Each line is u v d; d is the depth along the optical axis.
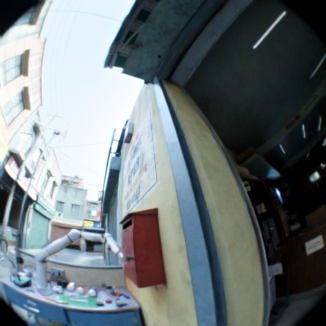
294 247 0.576
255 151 1.904
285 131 1.913
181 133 0.415
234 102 1.566
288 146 2.720
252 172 2.204
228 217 0.271
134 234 0.432
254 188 1.239
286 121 1.848
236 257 0.206
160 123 0.708
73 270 0.707
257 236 0.280
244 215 0.310
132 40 0.821
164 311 0.295
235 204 0.317
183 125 0.472
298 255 0.490
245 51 0.858
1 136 1.389
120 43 0.766
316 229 0.422
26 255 0.476
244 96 1.461
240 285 0.160
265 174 2.469
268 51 0.743
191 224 0.251
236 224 0.270
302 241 0.521
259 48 0.756
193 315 0.185
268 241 0.671
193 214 0.253
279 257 0.515
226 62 1.044
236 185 0.383
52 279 0.510
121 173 1.840
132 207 0.938
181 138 0.410
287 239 0.688
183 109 0.562
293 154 3.233
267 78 1.125
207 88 1.383
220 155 0.451
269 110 1.649
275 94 1.338
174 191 0.449
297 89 1.105
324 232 0.319
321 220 0.401
